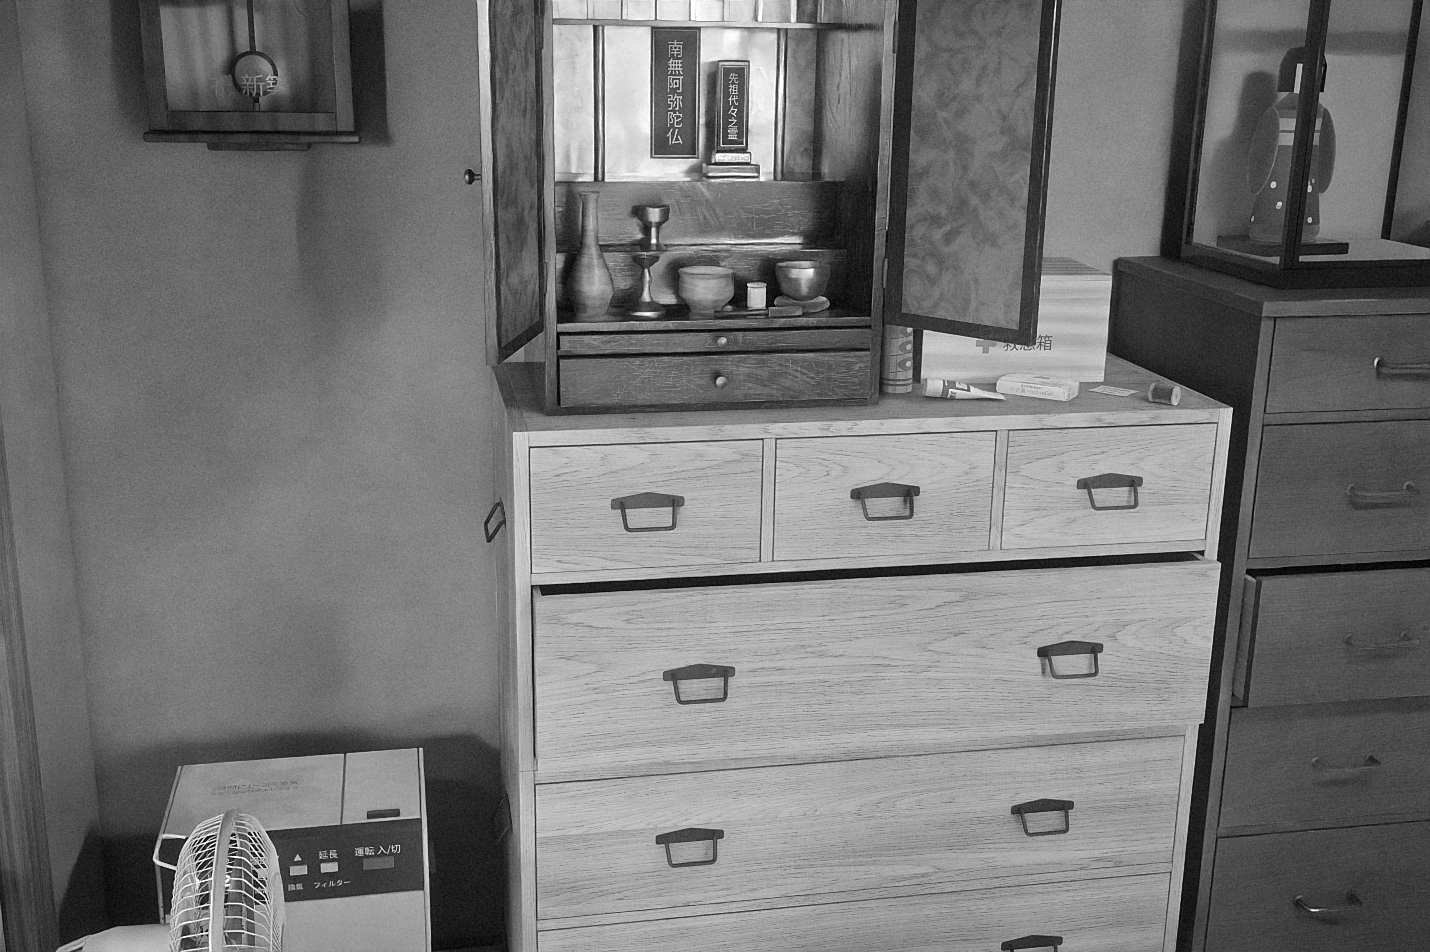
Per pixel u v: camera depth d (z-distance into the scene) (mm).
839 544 2182
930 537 2206
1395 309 2240
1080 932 2439
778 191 2312
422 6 2323
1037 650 2229
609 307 2227
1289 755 2428
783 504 2149
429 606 2575
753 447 2118
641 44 2359
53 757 2253
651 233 2252
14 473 2090
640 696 2129
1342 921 2535
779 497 2145
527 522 2085
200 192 2333
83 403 2382
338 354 2436
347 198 2376
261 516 2481
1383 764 2467
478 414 2505
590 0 2192
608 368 2115
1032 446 2199
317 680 2572
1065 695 2259
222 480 2454
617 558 2123
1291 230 2277
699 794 2245
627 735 2141
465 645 2606
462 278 2442
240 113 2194
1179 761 2389
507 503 2207
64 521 2383
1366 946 2558
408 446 2496
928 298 2130
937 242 2103
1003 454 2194
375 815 2190
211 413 2423
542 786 2193
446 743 2646
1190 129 2610
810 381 2176
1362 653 2354
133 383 2388
